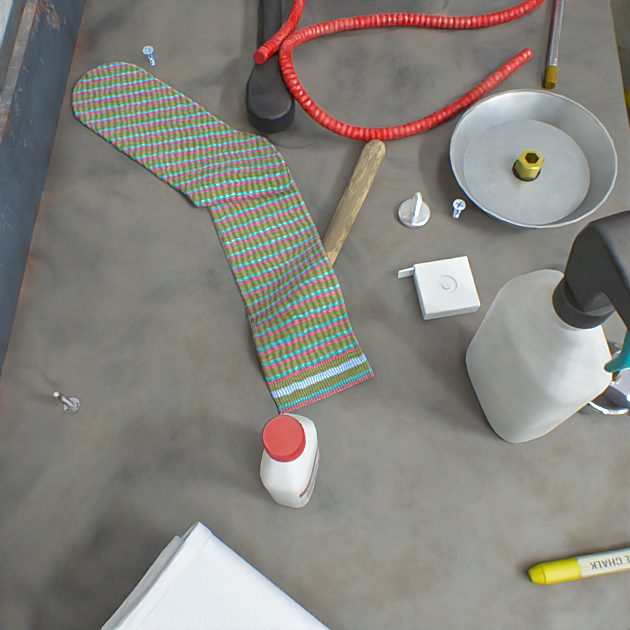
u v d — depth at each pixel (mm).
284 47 678
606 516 548
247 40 746
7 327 617
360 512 555
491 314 497
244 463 574
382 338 611
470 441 574
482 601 527
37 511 565
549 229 647
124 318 627
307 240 643
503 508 553
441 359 602
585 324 402
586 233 358
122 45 750
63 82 722
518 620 522
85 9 772
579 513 549
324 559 543
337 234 629
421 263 621
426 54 731
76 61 744
